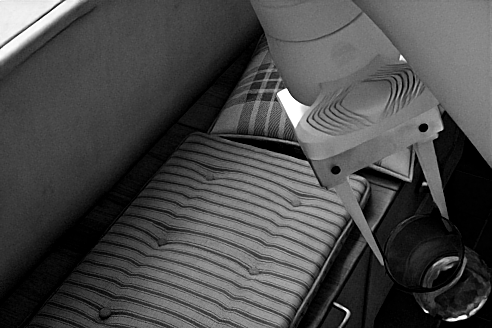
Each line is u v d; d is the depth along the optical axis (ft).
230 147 5.472
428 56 0.976
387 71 1.759
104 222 5.177
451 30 0.931
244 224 4.879
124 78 5.310
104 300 4.536
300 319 4.518
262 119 5.520
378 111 1.711
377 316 6.621
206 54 6.197
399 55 1.878
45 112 4.695
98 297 4.544
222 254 4.759
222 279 4.599
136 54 5.355
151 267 4.660
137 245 4.809
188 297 4.490
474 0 0.901
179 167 5.308
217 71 6.434
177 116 6.071
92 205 5.399
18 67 4.388
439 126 2.006
